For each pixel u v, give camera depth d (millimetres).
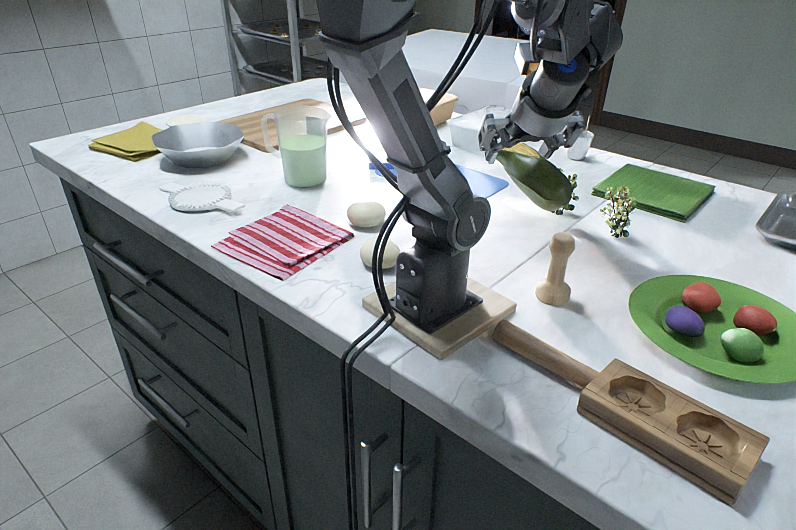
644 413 535
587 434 528
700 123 3535
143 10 2291
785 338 635
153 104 2460
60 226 2353
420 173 532
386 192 981
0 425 1597
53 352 1858
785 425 543
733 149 3473
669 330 660
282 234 838
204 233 845
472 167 1085
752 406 563
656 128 3720
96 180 1003
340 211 915
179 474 1463
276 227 856
